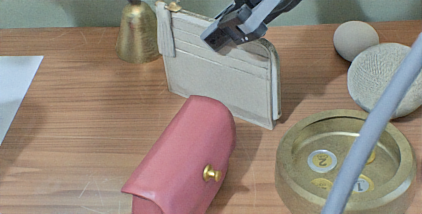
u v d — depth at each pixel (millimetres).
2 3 805
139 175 465
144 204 464
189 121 503
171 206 456
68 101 663
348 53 645
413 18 760
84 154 602
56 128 633
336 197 154
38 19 817
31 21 820
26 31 771
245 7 466
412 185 508
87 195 563
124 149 602
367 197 489
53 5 799
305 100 632
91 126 631
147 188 453
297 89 645
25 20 820
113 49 726
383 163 547
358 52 639
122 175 577
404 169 507
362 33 637
